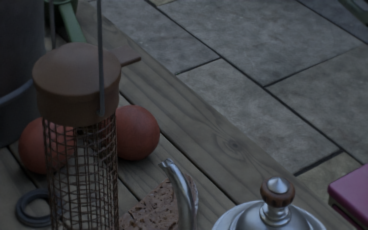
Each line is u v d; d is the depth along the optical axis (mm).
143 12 3046
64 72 526
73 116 529
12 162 906
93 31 1174
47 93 523
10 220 823
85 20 1203
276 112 2500
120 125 883
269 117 2475
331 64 2762
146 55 1119
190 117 993
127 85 1051
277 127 2430
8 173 889
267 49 2837
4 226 815
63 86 521
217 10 3083
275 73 2700
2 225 816
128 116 884
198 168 913
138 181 886
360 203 1121
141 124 882
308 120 2471
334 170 2261
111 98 541
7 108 905
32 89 937
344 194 1137
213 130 971
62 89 520
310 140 2378
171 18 3024
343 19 3058
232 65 2746
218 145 946
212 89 2600
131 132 878
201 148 940
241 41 2880
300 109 2518
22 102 924
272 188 539
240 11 3081
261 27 2976
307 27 2989
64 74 525
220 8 3099
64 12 1132
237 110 2501
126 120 882
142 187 877
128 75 1072
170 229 803
